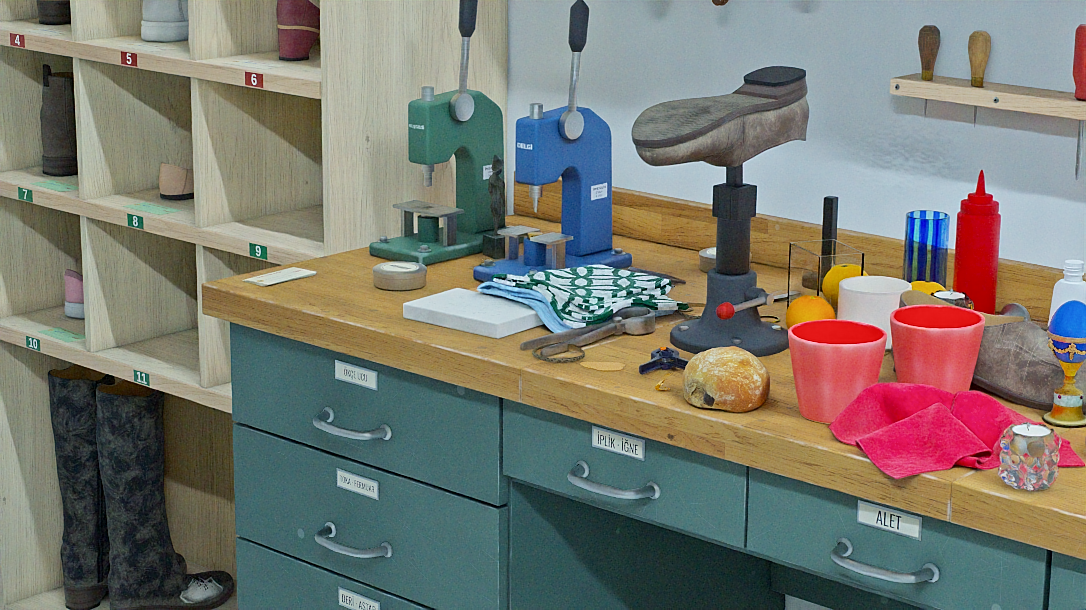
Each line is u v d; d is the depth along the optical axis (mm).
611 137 3113
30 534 4058
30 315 3941
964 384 2503
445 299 2874
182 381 3552
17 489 4017
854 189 3059
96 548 4003
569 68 3374
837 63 3039
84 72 3594
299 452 3001
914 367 2492
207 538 4209
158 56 3428
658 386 2546
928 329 2465
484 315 2797
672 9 3217
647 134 2567
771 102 2677
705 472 2513
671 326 2830
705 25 3181
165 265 3792
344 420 2925
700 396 2483
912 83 2882
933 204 2976
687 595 3087
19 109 3873
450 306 2839
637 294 2889
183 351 3722
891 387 2413
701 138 2564
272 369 3007
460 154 3226
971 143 2918
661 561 3027
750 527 2483
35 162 3918
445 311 2815
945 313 2559
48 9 3758
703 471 2515
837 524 2399
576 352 2708
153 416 3845
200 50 3380
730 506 2497
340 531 2973
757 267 3147
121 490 3853
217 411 4114
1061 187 2840
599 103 3346
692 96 3222
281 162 3544
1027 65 2840
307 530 3020
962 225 2770
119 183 3688
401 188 3330
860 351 2399
